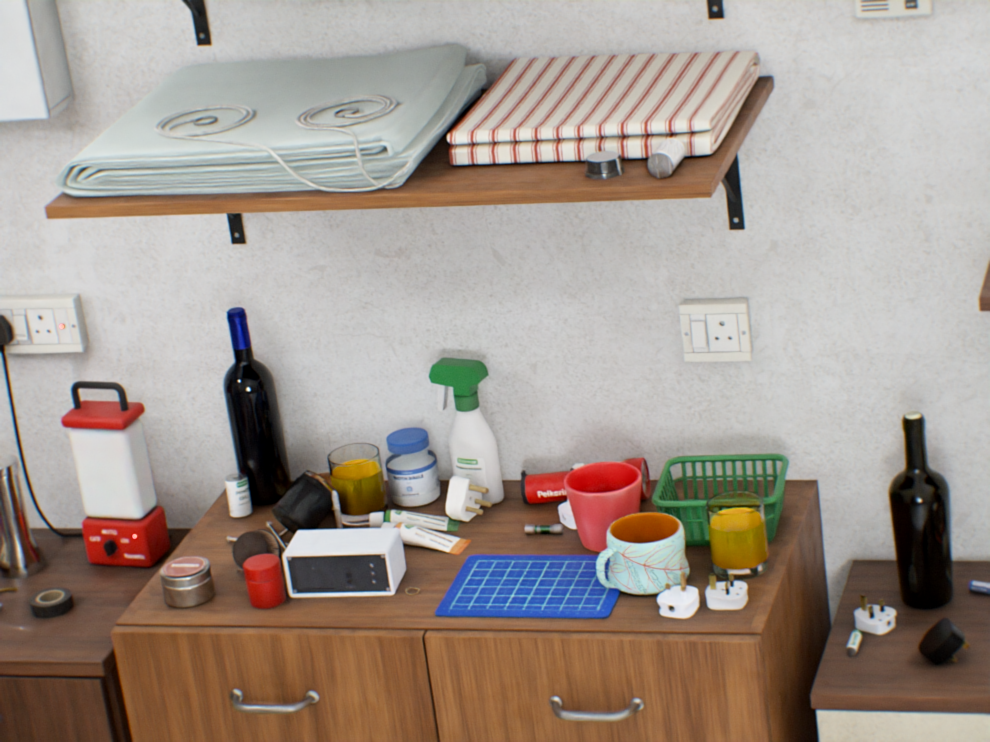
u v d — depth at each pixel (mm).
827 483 3848
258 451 3969
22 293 4075
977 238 3644
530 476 3880
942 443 3777
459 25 3719
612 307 3827
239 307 3933
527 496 3873
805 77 3618
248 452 3971
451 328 3908
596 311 3836
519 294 3857
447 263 3868
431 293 3894
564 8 3669
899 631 3655
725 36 3625
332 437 4032
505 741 3593
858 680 3546
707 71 3530
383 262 3894
